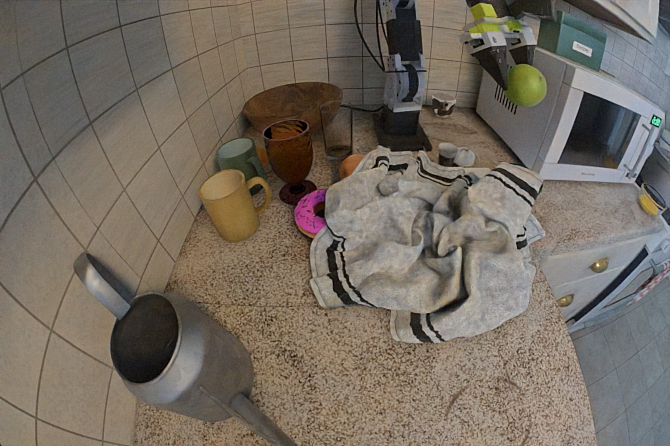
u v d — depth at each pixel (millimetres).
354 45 679
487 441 193
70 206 164
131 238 275
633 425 483
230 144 476
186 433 193
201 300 332
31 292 94
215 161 546
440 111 723
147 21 237
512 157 594
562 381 224
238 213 377
